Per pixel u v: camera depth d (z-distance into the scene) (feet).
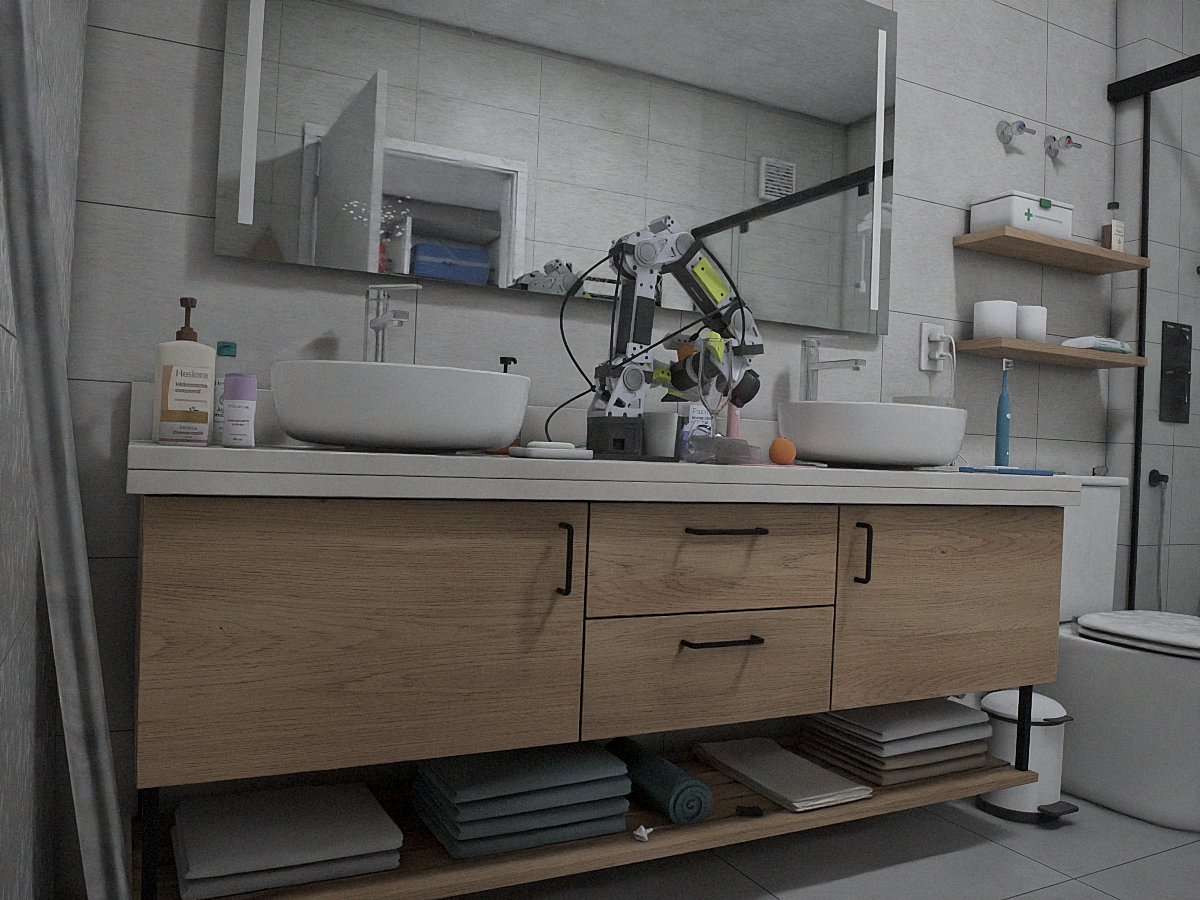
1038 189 8.535
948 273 8.016
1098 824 6.873
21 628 3.226
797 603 5.356
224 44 5.344
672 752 6.722
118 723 5.158
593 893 5.563
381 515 4.256
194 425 4.150
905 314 7.793
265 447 4.755
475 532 4.464
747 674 5.205
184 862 4.303
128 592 5.174
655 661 4.931
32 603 3.585
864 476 5.465
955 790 6.127
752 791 5.988
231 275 5.393
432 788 5.233
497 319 6.147
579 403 6.430
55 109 3.601
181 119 5.249
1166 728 6.766
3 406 2.589
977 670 6.049
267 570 4.033
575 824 5.138
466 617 4.450
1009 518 6.159
